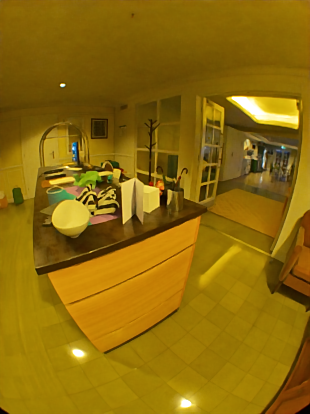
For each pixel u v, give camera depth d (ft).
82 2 1.258
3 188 8.997
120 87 8.511
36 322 2.491
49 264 1.101
